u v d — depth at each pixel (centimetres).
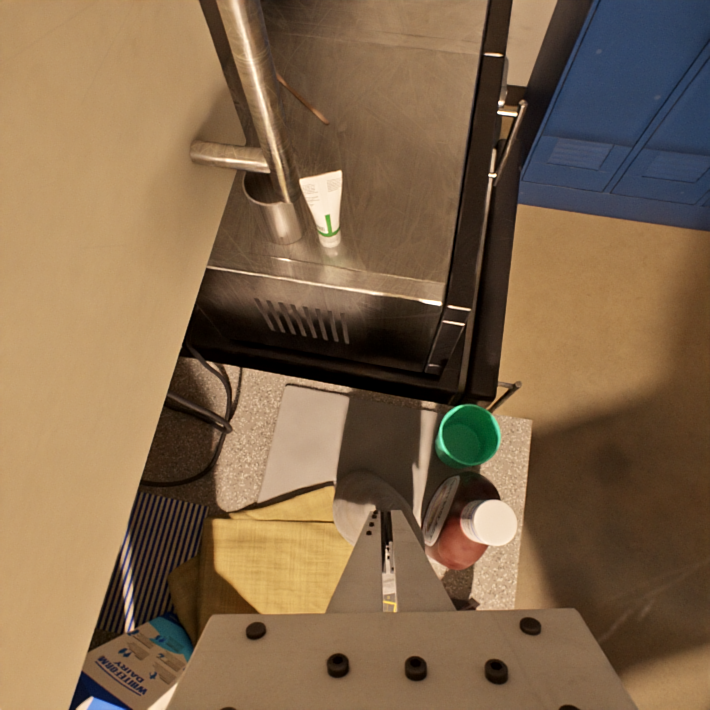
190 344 76.6
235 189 60.3
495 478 70.1
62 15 12.8
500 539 45.1
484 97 63.4
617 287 176.2
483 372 81.5
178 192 20.2
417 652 14.0
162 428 74.1
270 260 57.1
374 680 13.1
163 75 17.7
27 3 11.8
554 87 140.5
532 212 186.7
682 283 175.8
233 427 73.7
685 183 161.7
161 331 20.8
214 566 66.8
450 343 65.1
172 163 19.3
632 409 163.0
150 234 18.7
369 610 18.7
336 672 13.2
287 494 70.1
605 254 180.3
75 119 13.8
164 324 21.0
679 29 117.4
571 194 177.1
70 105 13.6
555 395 165.3
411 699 12.4
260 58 15.3
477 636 14.5
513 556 66.9
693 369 166.3
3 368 12.8
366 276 56.1
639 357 168.2
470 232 57.5
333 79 65.0
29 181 12.6
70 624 17.8
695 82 128.8
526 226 185.0
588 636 14.3
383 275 56.0
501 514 45.7
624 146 152.3
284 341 78.3
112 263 16.7
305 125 62.8
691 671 140.2
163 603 66.7
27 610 15.4
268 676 13.4
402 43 66.4
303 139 62.2
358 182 59.9
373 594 19.7
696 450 158.2
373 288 55.6
